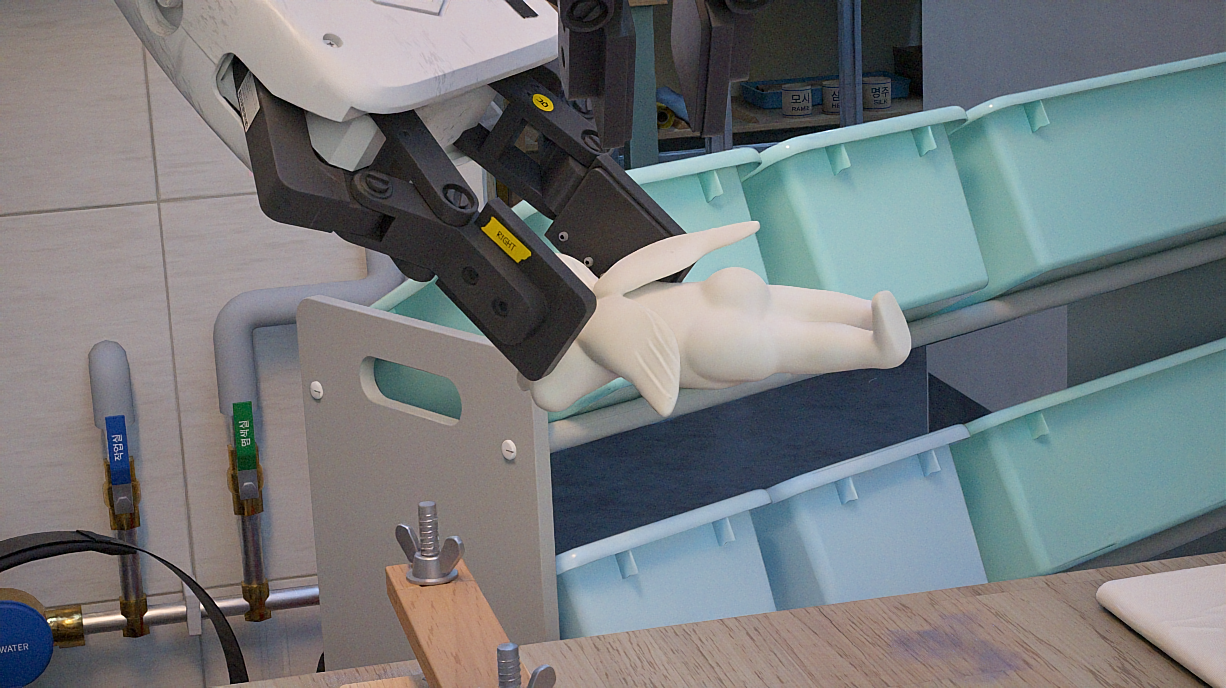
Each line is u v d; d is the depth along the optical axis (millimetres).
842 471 1637
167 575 2378
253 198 2310
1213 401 1917
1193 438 1891
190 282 2315
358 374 1584
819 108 6595
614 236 659
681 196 1510
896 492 1687
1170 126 1819
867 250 1596
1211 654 1042
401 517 1579
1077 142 1751
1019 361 3344
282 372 2358
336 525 1644
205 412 2348
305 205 603
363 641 1647
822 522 1639
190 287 2316
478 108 675
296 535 2401
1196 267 2069
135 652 2389
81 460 2330
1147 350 2128
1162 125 1814
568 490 3971
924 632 1121
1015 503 1762
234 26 619
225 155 2294
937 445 1696
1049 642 1101
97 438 2329
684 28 548
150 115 2269
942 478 1717
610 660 1105
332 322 1596
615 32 521
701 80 539
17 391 2299
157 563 2373
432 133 654
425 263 625
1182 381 1900
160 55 642
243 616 2407
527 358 626
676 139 6924
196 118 2280
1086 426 1821
